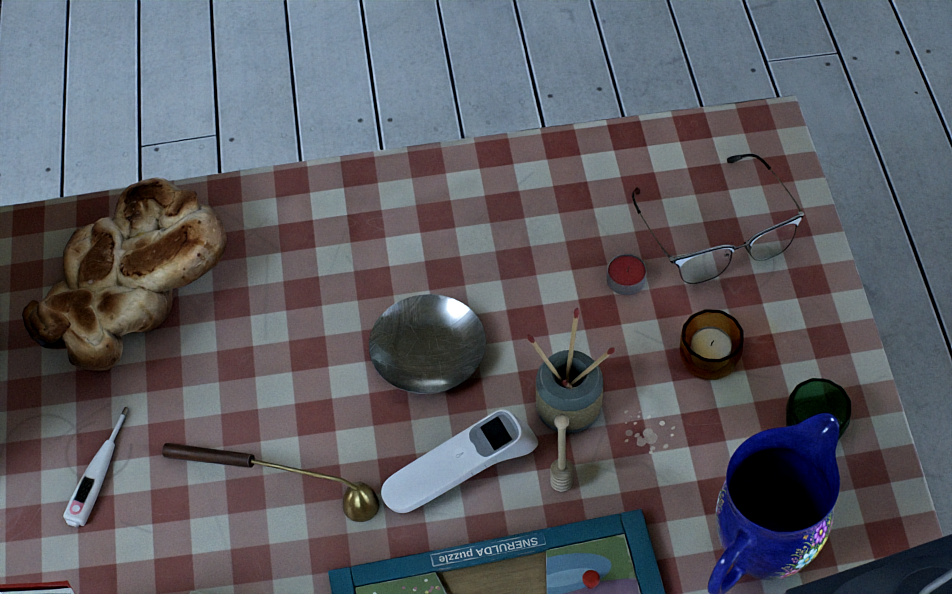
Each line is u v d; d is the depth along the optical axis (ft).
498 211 5.233
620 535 4.499
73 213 5.317
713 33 9.045
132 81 9.045
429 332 4.963
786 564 4.213
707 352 4.800
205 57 9.121
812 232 5.125
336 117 8.799
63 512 4.656
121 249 4.954
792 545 4.158
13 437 4.814
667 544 4.510
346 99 8.873
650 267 5.074
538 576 4.459
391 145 8.662
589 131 5.414
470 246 5.156
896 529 4.493
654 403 4.784
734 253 5.091
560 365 4.675
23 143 8.815
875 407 4.734
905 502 4.541
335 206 5.277
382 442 4.751
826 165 8.448
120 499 4.675
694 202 5.217
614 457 4.684
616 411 4.775
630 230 5.163
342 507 4.630
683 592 4.420
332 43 9.132
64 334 4.754
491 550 4.491
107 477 4.720
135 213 5.021
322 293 5.076
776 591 4.405
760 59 8.913
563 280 5.061
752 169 5.287
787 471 4.433
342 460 4.722
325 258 5.155
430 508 4.616
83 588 4.507
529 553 4.490
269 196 5.315
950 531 7.156
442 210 5.246
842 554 4.458
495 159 5.361
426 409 4.810
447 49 9.061
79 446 4.787
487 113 8.762
